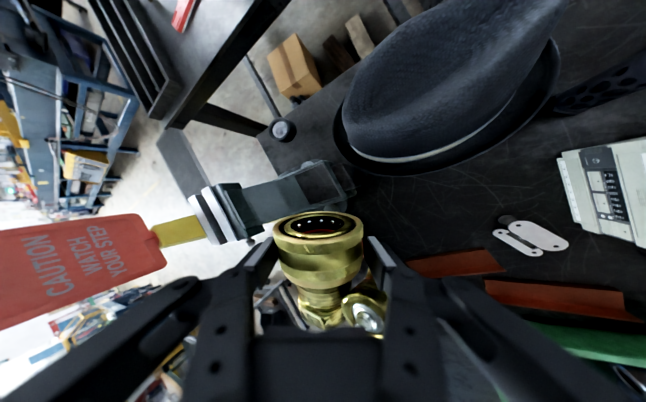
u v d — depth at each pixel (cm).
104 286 36.7
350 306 10.0
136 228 46.1
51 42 146.7
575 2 16.3
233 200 23.3
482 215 23.4
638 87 12.7
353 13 97.6
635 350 17.5
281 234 9.1
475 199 23.3
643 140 12.0
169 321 6.3
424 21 13.0
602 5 15.7
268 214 25.5
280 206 26.0
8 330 560.3
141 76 51.7
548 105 18.5
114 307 315.9
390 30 91.5
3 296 28.6
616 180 14.3
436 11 12.6
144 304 5.4
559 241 19.6
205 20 38.3
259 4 33.2
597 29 16.1
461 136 19.4
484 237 23.8
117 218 44.5
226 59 42.0
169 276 361.2
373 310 9.1
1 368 343.0
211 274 263.9
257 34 38.5
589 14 16.1
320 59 112.1
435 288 6.5
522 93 19.0
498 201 22.2
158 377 224.5
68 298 32.7
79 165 261.4
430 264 27.2
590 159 15.7
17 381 273.2
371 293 9.6
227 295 5.7
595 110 17.2
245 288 6.1
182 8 39.5
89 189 370.2
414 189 26.5
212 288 6.6
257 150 157.5
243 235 23.2
